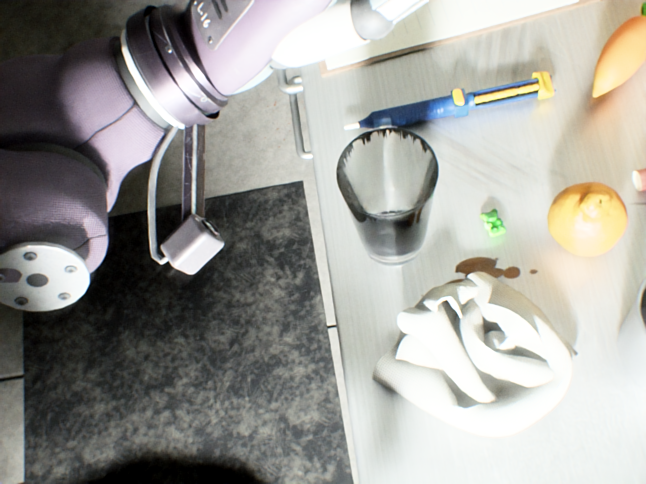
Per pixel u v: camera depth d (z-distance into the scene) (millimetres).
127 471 1811
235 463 1794
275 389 1842
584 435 849
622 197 937
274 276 1941
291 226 1982
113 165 486
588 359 876
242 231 1990
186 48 462
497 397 867
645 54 961
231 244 1982
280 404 1830
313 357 1859
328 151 997
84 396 1883
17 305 454
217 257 1972
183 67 460
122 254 2000
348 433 1797
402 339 897
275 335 1888
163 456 1816
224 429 1823
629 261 910
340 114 1014
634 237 919
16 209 431
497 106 995
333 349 1867
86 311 1957
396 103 1011
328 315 1898
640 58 957
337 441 1788
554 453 846
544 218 937
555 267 915
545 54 1014
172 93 463
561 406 861
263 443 1802
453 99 976
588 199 852
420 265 932
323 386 1834
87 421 1861
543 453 847
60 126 468
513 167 964
